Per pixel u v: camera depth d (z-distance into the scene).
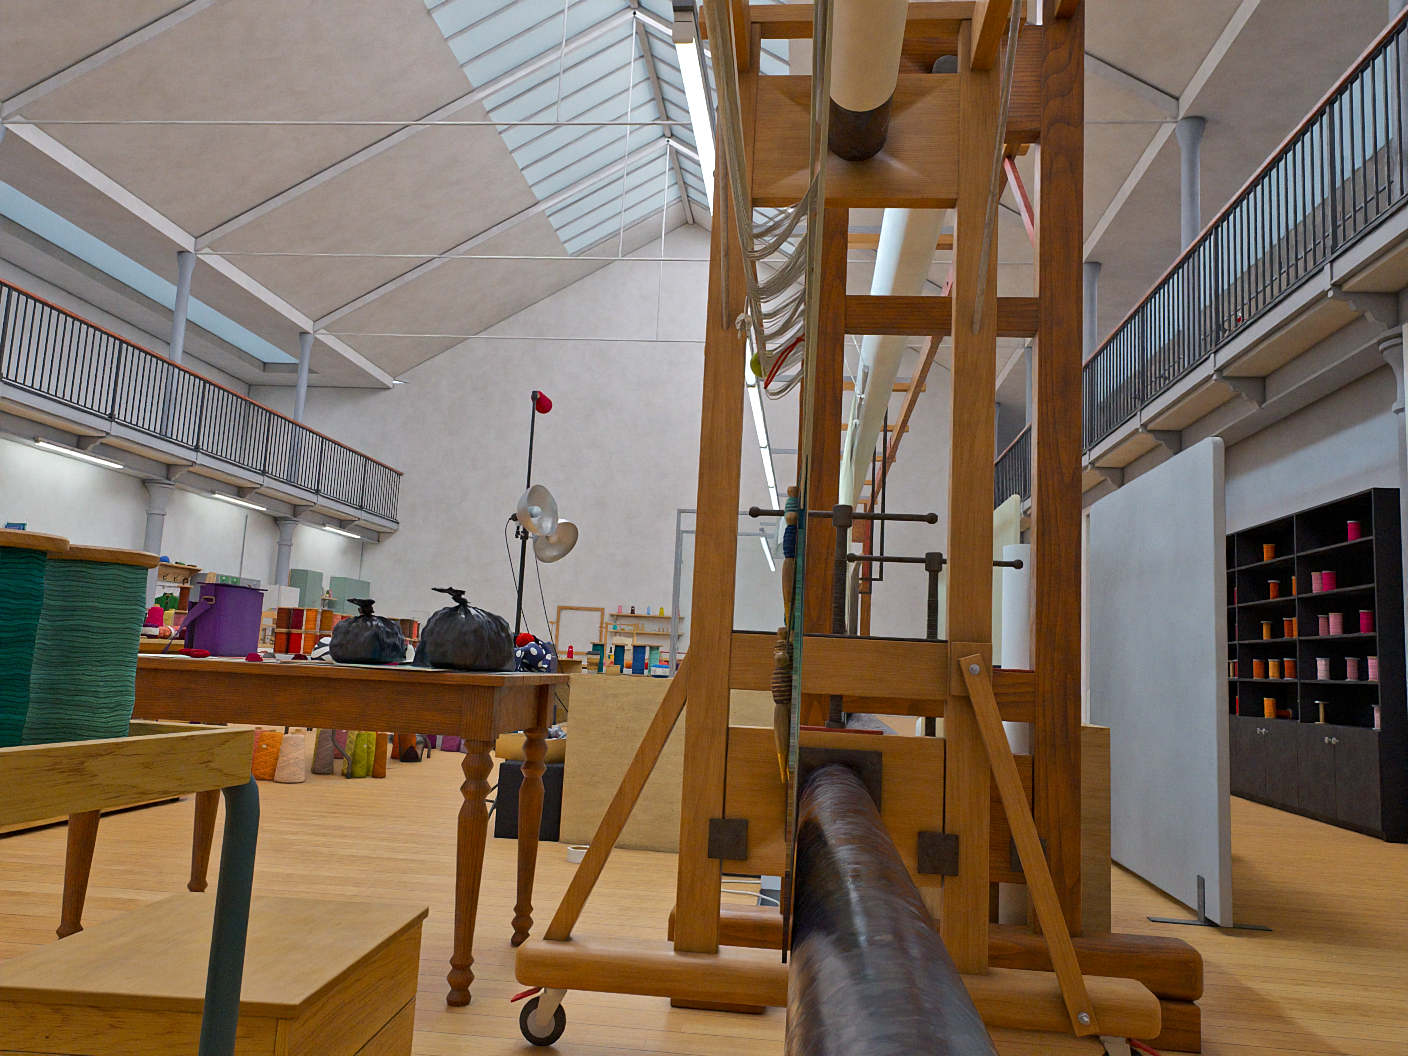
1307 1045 2.486
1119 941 2.470
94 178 12.999
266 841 4.343
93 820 2.596
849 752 2.211
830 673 2.241
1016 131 2.774
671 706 2.266
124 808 5.003
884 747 2.210
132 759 0.667
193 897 1.526
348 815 5.111
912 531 20.782
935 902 3.410
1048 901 2.075
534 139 16.814
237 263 16.115
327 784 6.214
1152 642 4.341
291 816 5.000
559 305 22.143
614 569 21.256
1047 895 2.077
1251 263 14.050
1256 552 8.374
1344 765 6.562
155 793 0.689
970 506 2.257
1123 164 11.716
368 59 13.502
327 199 15.718
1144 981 2.428
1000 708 2.576
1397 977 3.143
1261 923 3.771
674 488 21.365
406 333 20.743
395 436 22.096
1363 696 7.076
